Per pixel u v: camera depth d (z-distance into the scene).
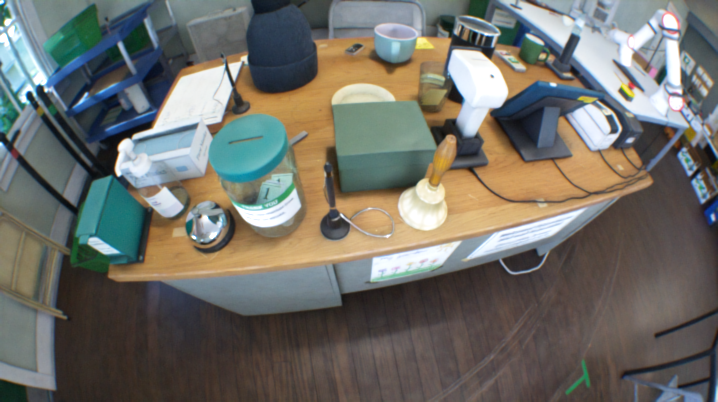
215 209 0.369
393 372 0.892
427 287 1.077
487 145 0.498
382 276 0.728
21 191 0.703
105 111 1.538
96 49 0.852
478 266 1.120
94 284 0.992
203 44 1.712
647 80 0.992
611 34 0.727
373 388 0.859
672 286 0.891
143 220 0.393
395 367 0.903
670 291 0.876
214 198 0.428
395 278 0.787
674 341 0.655
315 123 0.522
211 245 0.361
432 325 0.990
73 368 0.687
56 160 1.061
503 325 0.968
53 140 1.013
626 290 0.966
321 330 0.984
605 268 1.060
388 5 1.000
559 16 1.289
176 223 0.401
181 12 1.573
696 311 0.679
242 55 0.702
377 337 0.970
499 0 1.198
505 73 0.670
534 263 1.113
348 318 1.012
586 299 0.983
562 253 1.132
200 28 1.655
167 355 0.868
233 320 0.988
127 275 0.344
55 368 0.631
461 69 0.364
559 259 1.115
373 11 1.013
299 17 0.474
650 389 0.551
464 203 0.425
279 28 0.459
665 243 1.091
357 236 0.395
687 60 1.427
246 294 0.659
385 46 0.593
